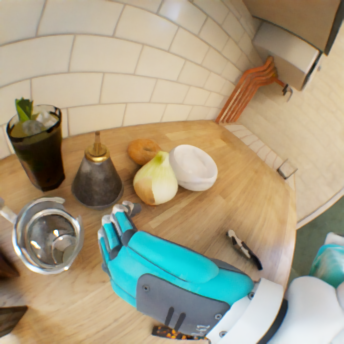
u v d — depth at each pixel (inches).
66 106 8.87
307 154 30.81
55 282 4.32
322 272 2.49
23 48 2.87
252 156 25.28
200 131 22.70
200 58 14.36
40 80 5.74
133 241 2.20
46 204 4.39
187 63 13.93
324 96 22.21
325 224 30.13
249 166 21.58
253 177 19.64
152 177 8.40
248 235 11.72
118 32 7.06
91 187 7.42
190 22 9.44
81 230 4.30
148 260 2.04
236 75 22.29
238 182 16.97
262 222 13.70
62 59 5.94
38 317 2.16
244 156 23.45
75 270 5.35
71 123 10.28
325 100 22.43
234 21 11.39
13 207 5.21
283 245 12.46
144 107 15.23
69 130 10.62
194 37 11.30
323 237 30.66
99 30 6.04
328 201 28.14
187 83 16.65
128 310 5.07
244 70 22.59
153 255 2.05
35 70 4.89
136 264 2.10
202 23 10.11
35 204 3.95
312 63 11.67
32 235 3.79
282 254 11.50
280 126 34.03
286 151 35.02
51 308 3.12
